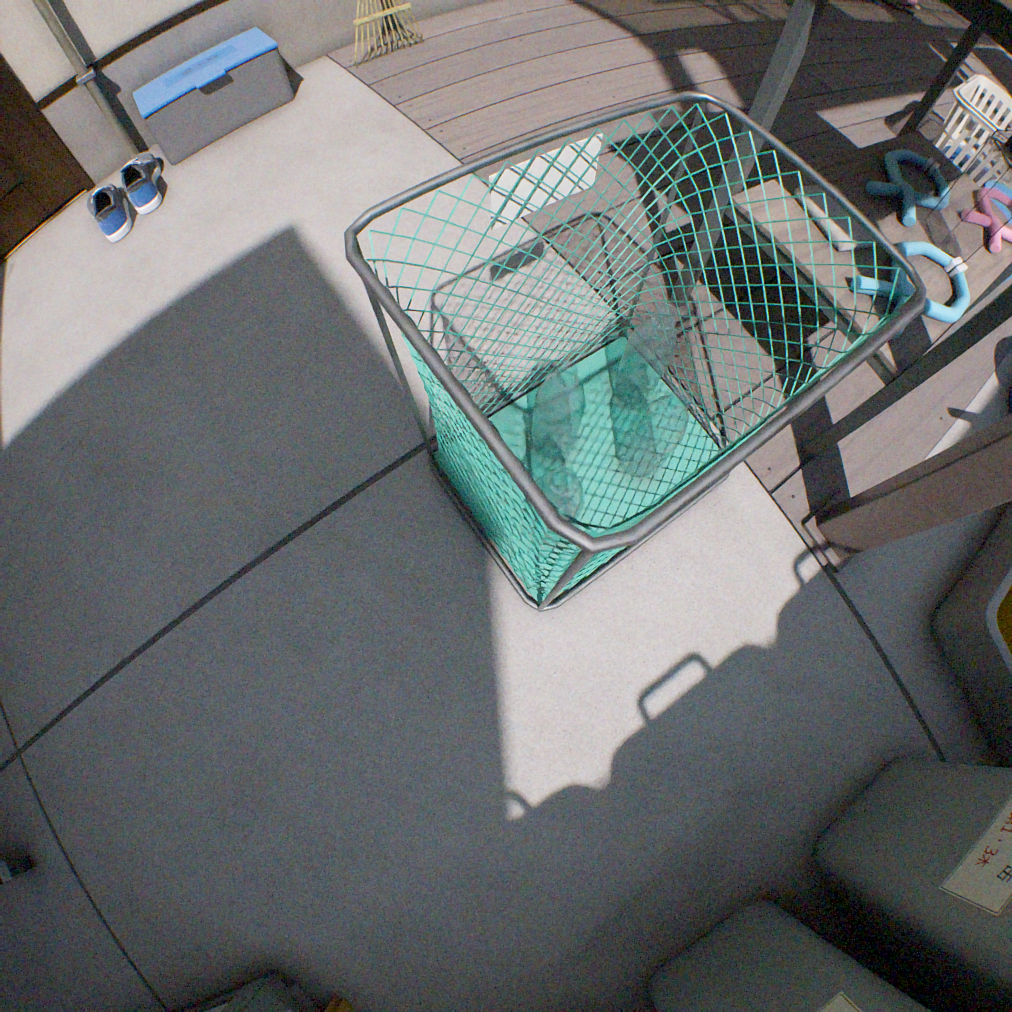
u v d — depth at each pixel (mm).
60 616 694
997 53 1568
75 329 835
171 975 552
